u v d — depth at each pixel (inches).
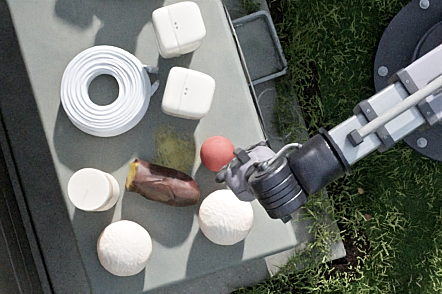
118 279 74.57
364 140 56.67
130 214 74.96
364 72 104.57
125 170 75.25
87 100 73.65
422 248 102.92
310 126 103.47
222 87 75.62
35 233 103.87
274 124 103.76
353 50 104.79
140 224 74.88
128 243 71.05
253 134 75.28
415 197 103.37
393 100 56.51
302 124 103.70
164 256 74.65
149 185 72.94
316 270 101.40
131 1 76.32
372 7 104.94
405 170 103.63
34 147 104.07
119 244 71.01
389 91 56.56
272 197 56.51
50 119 75.69
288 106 102.73
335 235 102.67
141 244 71.55
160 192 73.02
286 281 102.55
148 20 76.17
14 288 91.11
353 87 104.46
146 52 75.97
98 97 75.75
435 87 55.06
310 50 104.28
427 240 102.97
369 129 54.93
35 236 103.81
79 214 75.04
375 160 103.78
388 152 102.78
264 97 104.01
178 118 75.49
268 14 103.36
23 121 104.33
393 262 102.86
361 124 56.75
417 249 102.92
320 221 102.69
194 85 70.52
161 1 76.27
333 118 104.24
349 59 104.72
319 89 104.25
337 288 102.65
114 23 76.21
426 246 102.93
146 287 74.48
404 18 103.11
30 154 104.02
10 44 105.04
